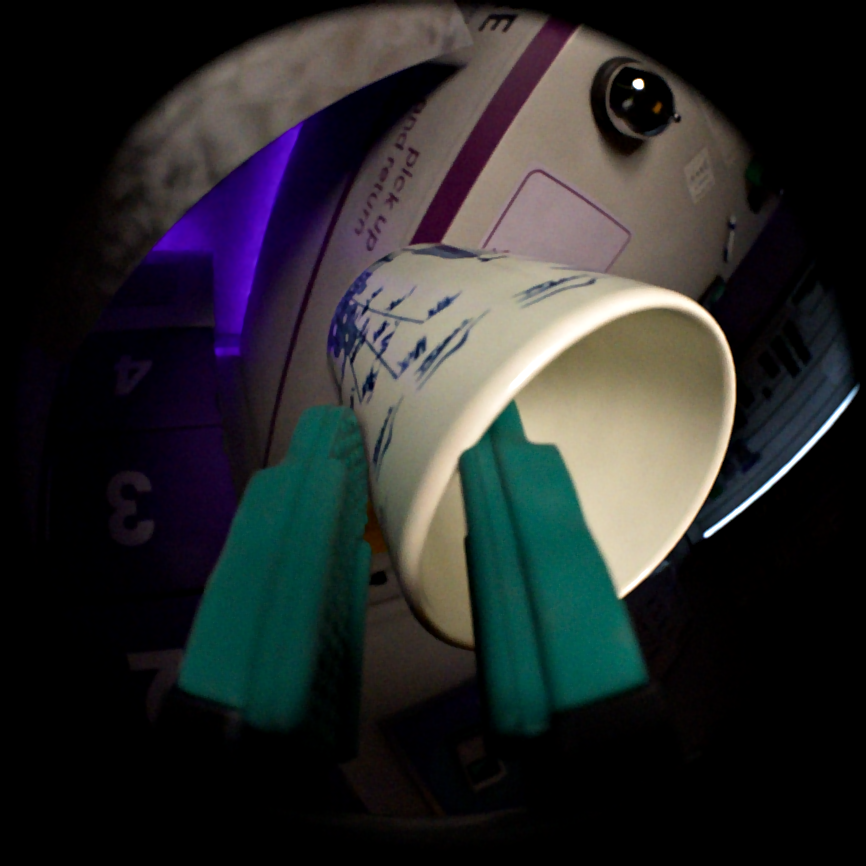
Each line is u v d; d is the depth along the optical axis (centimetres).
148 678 28.2
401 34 19.7
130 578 35.2
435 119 31.8
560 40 15.3
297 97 22.2
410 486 7.5
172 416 53.6
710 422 11.3
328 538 5.4
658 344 12.0
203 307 72.4
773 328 117.6
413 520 7.3
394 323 11.4
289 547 5.0
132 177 19.6
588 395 18.2
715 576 164.8
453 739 70.7
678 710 97.5
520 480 5.6
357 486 8.6
